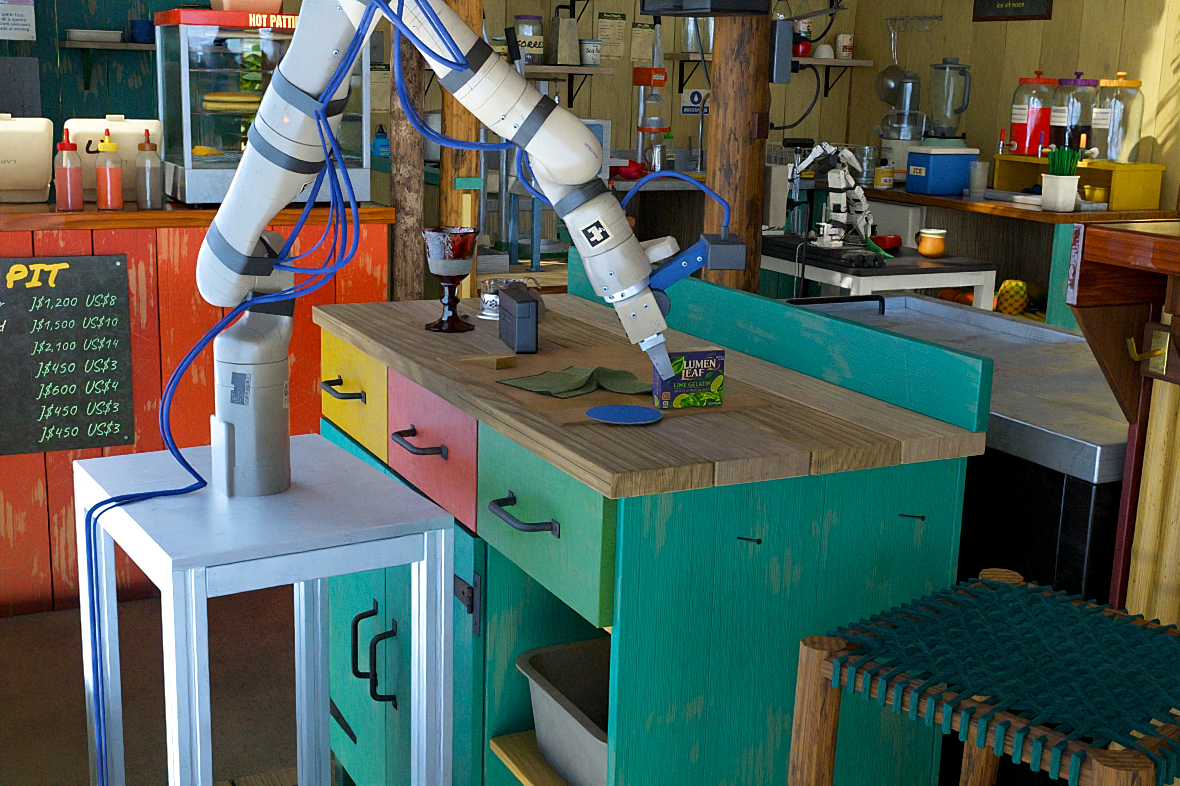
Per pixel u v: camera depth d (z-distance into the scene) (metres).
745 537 1.626
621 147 6.196
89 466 1.921
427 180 3.934
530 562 1.729
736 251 1.712
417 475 2.076
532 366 2.012
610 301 1.730
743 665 1.663
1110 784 1.112
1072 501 1.810
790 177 5.147
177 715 1.617
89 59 5.063
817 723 1.334
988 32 5.825
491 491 1.825
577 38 5.839
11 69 5.092
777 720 1.704
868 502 1.698
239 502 1.785
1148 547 1.739
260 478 1.808
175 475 1.892
